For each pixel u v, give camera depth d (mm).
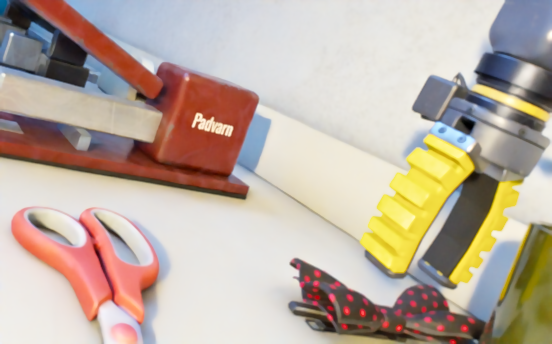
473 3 471
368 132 531
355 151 514
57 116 420
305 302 311
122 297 227
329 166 536
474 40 462
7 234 267
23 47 653
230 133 484
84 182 386
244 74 723
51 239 253
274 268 348
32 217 279
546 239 238
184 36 886
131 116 451
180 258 311
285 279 336
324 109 587
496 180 287
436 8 501
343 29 592
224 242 364
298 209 529
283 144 599
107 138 489
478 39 459
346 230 501
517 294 244
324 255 412
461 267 300
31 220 279
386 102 522
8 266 237
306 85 619
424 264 314
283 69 660
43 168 385
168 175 446
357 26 576
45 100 412
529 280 240
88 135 420
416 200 270
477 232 297
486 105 273
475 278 395
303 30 647
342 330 270
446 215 425
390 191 472
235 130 486
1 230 269
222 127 478
